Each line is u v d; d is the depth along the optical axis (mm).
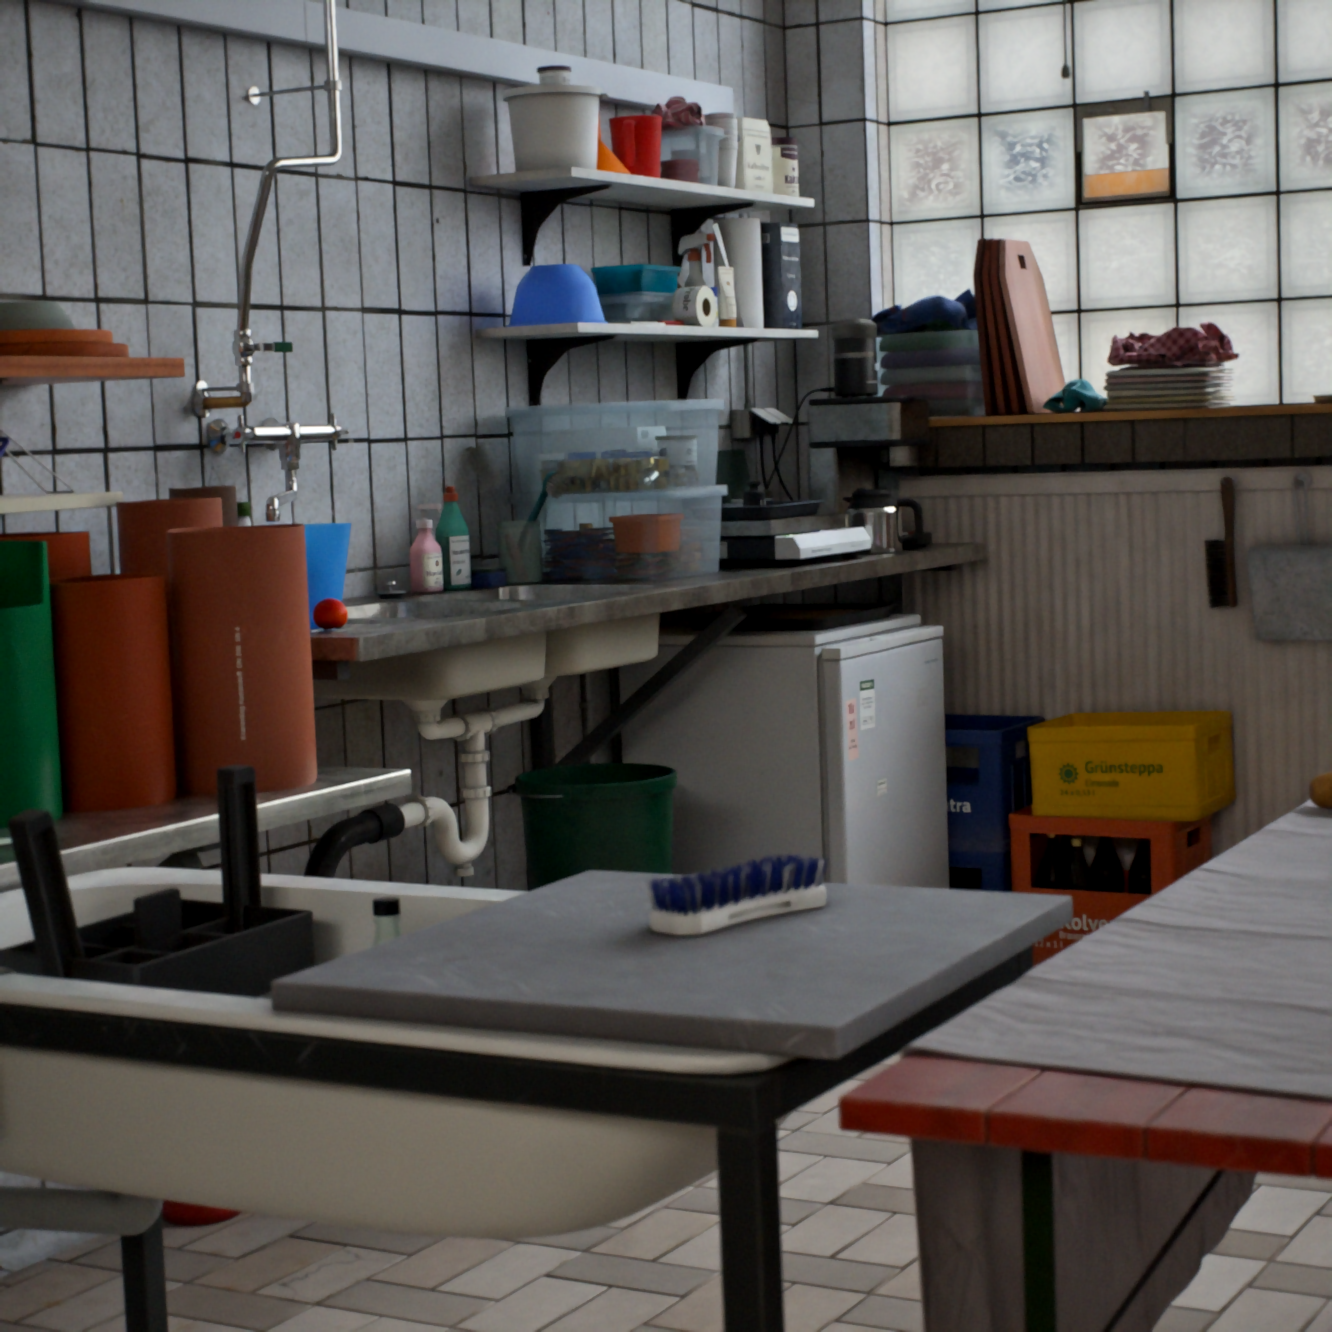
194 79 4486
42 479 4170
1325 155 5955
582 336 5364
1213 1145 1880
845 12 6373
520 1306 3823
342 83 4860
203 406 4501
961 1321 2287
